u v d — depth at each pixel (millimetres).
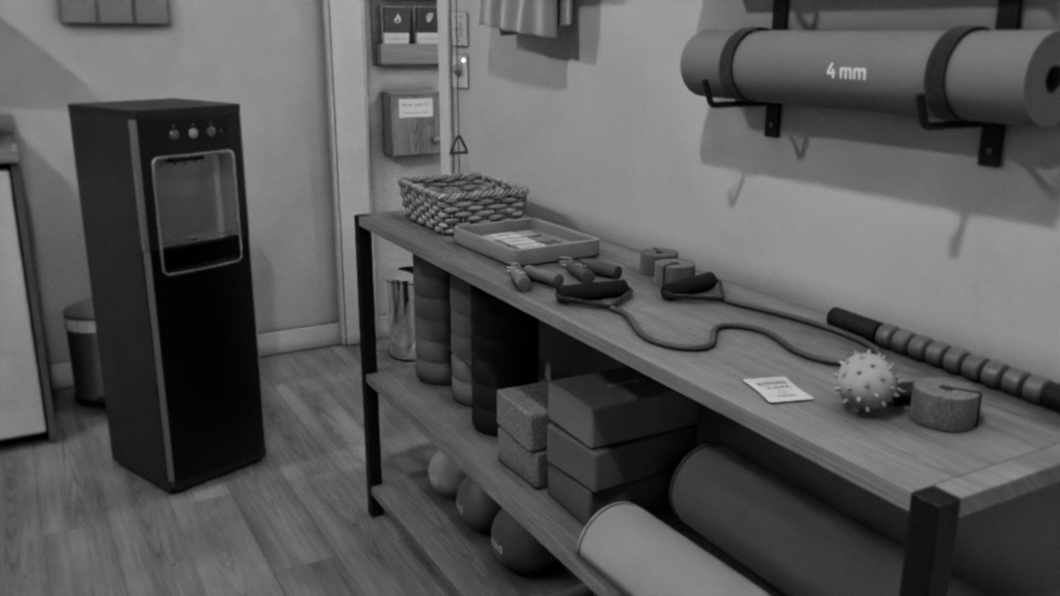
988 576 1303
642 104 1862
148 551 2302
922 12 1281
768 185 1583
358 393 3312
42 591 2136
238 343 2636
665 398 1627
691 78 1537
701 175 1732
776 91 1383
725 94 1499
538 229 2035
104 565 2241
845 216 1445
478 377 1975
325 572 2214
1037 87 1049
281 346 3715
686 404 1653
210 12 3315
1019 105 1053
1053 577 1217
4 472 2712
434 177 2269
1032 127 1165
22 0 3033
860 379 1059
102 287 2585
